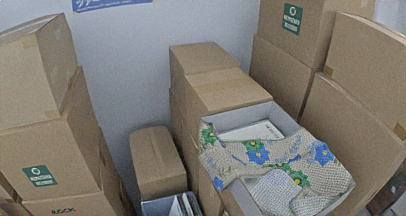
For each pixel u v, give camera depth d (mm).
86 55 877
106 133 1155
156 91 1115
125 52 940
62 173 538
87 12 770
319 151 444
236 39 1089
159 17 900
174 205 813
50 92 415
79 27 793
